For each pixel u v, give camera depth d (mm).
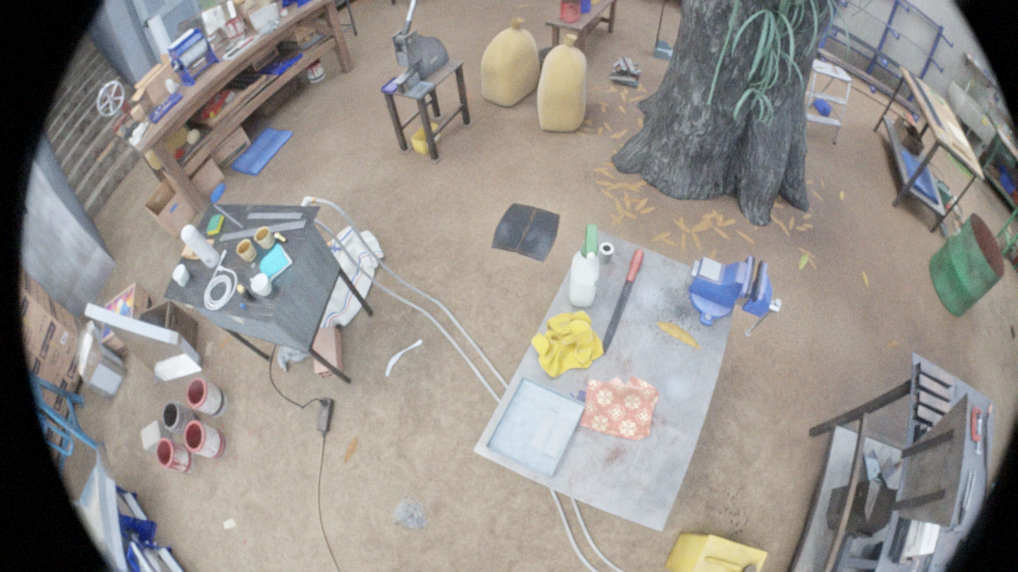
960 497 640
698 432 941
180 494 1441
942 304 1926
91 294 2028
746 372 1815
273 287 1193
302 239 1290
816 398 1711
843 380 1743
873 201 2420
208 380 1809
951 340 1772
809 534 1174
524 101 2901
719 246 2199
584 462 919
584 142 2645
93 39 2372
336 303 2023
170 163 2000
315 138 2803
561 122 2610
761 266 996
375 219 2345
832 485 1269
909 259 2136
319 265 1485
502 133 2706
